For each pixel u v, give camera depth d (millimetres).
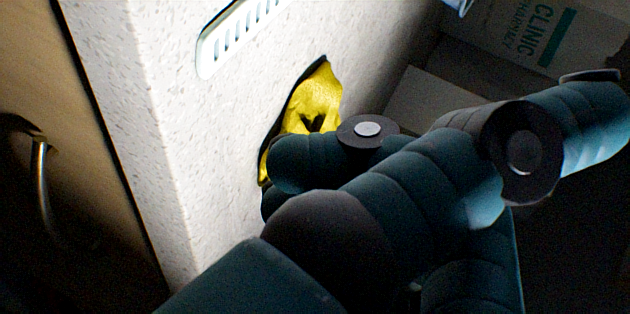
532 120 107
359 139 146
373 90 647
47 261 724
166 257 423
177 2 244
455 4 587
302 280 89
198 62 277
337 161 146
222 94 320
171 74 265
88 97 327
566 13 734
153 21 235
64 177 451
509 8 771
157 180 327
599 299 1376
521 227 1323
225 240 429
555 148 108
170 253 412
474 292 105
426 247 99
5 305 1569
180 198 334
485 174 102
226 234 425
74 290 778
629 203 1113
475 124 106
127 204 426
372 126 149
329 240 92
